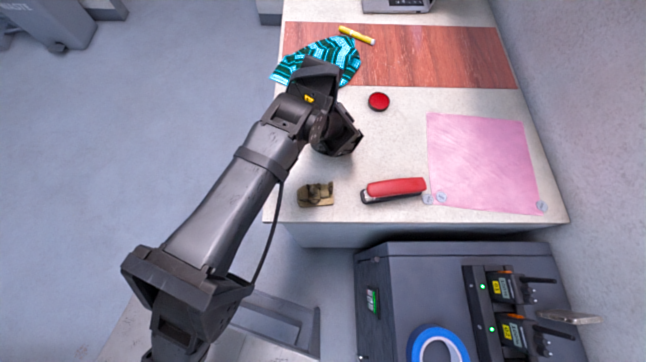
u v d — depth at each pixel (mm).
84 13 1625
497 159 610
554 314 506
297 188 565
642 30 438
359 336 989
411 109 660
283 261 1187
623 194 463
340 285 1155
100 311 1084
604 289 492
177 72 1600
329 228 628
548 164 611
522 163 608
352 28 766
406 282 562
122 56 1636
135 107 1489
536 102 652
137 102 1503
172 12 1809
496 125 649
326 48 716
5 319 1061
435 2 830
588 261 522
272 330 866
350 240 905
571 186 559
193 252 220
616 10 477
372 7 789
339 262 1194
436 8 819
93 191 1285
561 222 556
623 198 463
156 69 1604
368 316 812
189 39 1714
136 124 1445
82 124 1433
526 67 685
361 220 542
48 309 1080
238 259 1184
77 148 1374
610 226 483
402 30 771
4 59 1593
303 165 588
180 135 1427
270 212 542
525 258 591
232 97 1540
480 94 687
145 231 1218
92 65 1599
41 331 1049
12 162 1330
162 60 1634
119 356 468
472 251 593
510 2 746
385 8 789
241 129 1456
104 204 1262
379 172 587
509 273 469
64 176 1311
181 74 1595
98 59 1619
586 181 527
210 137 1428
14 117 1435
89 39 1665
